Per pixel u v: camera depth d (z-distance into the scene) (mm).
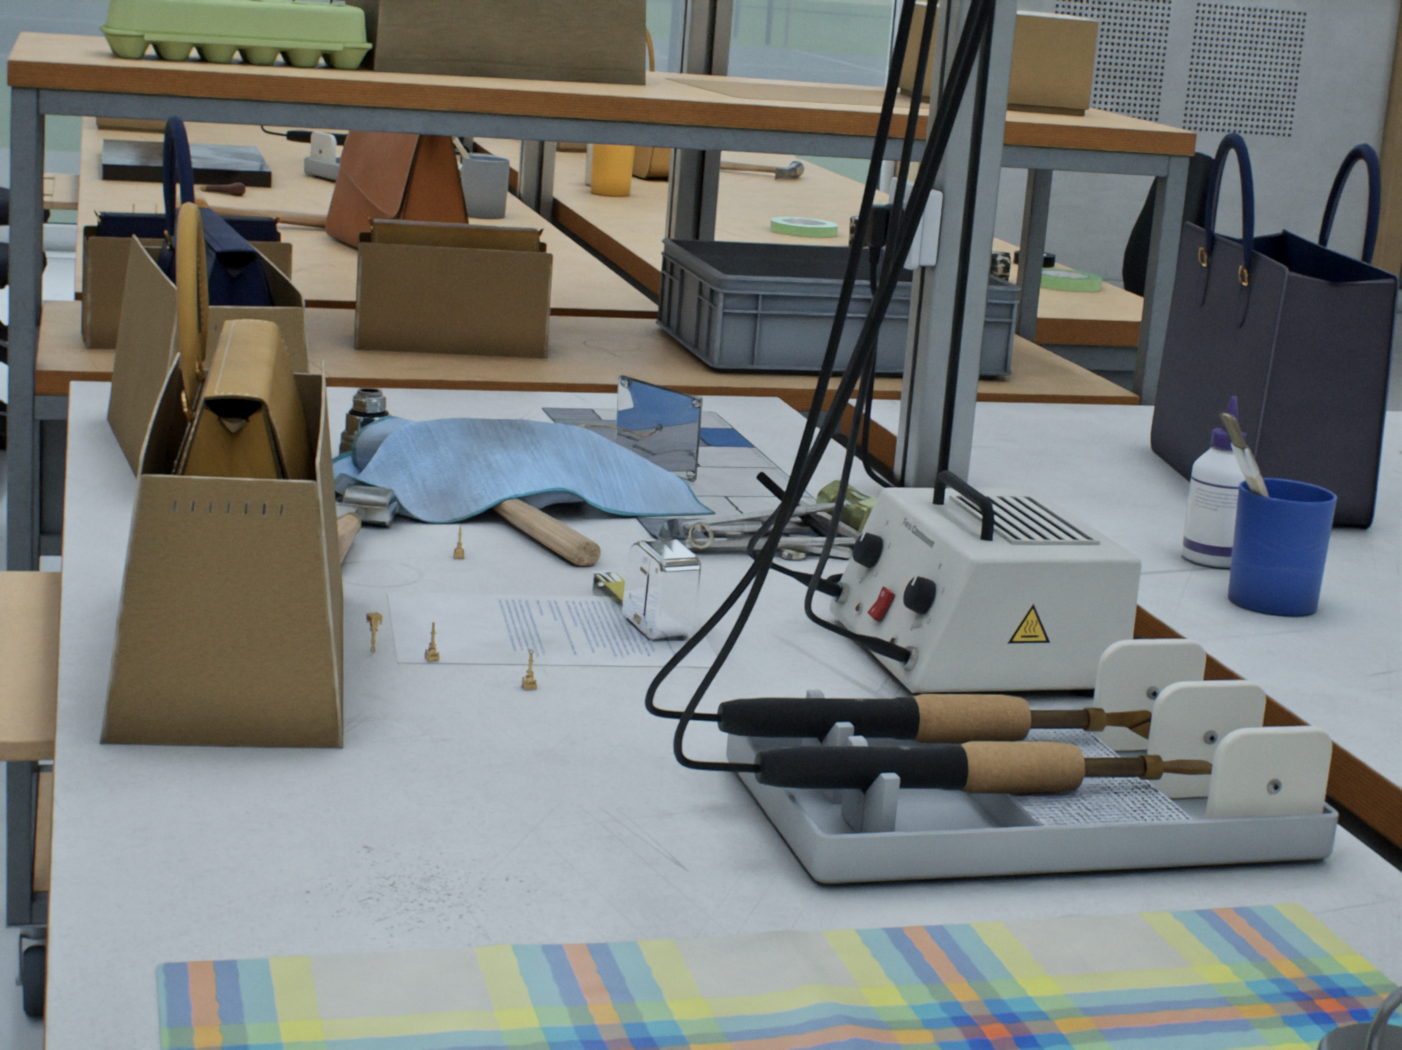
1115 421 2647
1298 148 8960
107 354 2526
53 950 1116
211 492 1365
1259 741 1344
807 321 2741
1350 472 2200
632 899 1238
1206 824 1334
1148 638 1877
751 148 2592
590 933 1192
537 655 1631
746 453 2317
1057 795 1365
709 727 1517
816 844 1267
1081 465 2401
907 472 2233
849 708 1396
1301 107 8921
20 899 2548
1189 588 1961
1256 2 8757
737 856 1309
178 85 2386
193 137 4759
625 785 1402
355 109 2451
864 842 1269
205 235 2016
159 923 1157
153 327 2002
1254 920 1279
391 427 2101
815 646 1710
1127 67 8663
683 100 2552
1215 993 1182
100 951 1120
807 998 1131
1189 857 1336
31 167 2366
